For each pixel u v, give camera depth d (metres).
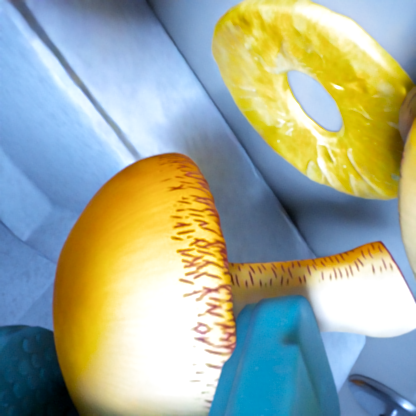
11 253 0.809
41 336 0.149
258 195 0.268
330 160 0.214
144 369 0.115
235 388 0.107
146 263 0.117
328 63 0.176
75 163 0.438
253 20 0.184
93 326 0.121
